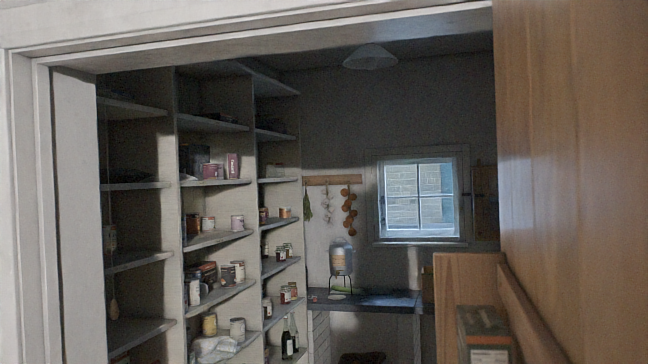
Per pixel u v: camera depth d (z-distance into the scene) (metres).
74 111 1.091
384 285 3.838
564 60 0.290
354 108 3.872
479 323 0.510
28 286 0.961
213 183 2.309
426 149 3.719
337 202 3.925
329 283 3.676
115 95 1.759
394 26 0.874
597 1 0.224
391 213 3.811
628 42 0.188
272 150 3.506
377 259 3.849
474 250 3.652
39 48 0.924
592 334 0.252
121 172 1.800
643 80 0.175
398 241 3.790
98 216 1.151
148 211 2.011
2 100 0.933
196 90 2.751
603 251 0.229
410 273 3.782
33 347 0.967
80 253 1.094
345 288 3.748
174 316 1.989
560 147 0.309
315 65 3.863
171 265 1.988
